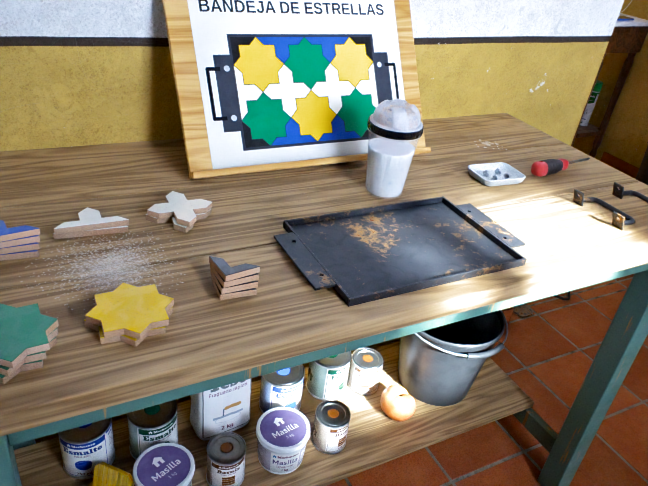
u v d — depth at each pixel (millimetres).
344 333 762
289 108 1115
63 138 1096
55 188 969
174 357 675
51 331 657
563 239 1022
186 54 1026
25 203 919
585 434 1427
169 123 1174
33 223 874
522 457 1649
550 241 1011
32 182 977
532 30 1486
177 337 703
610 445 1726
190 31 1029
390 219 1007
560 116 1704
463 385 1508
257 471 1321
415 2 1291
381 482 1526
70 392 616
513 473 1600
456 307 848
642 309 1231
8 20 962
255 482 1297
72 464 1236
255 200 1014
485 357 1402
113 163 1069
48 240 842
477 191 1148
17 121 1045
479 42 1429
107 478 1194
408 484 1531
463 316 958
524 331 2131
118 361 660
